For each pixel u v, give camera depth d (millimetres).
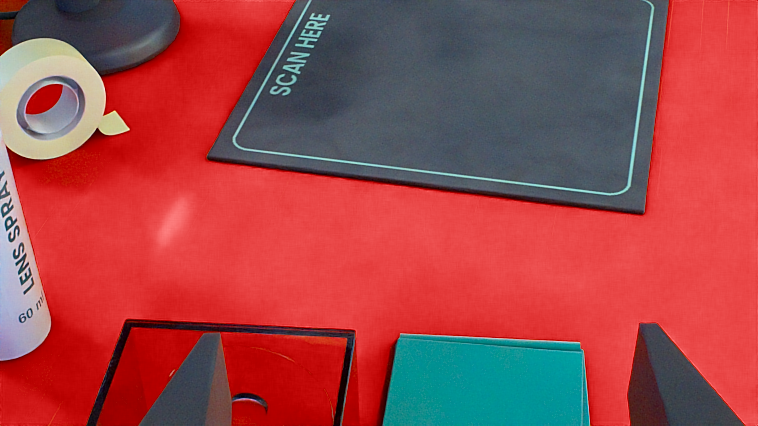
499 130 611
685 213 562
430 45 673
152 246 555
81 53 656
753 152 596
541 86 640
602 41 672
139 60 666
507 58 661
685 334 503
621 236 551
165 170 598
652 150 599
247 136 613
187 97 646
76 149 613
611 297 521
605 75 646
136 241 558
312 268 540
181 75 663
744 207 564
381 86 644
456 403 469
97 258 549
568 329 507
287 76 654
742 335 501
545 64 656
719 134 608
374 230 559
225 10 715
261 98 638
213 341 111
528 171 584
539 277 532
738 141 603
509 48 669
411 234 556
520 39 676
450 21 692
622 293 522
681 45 672
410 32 685
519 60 659
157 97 647
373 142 606
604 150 595
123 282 537
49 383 492
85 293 532
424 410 467
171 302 526
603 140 602
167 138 618
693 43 673
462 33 682
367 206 572
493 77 647
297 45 677
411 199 575
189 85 655
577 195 569
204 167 599
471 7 704
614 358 494
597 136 604
